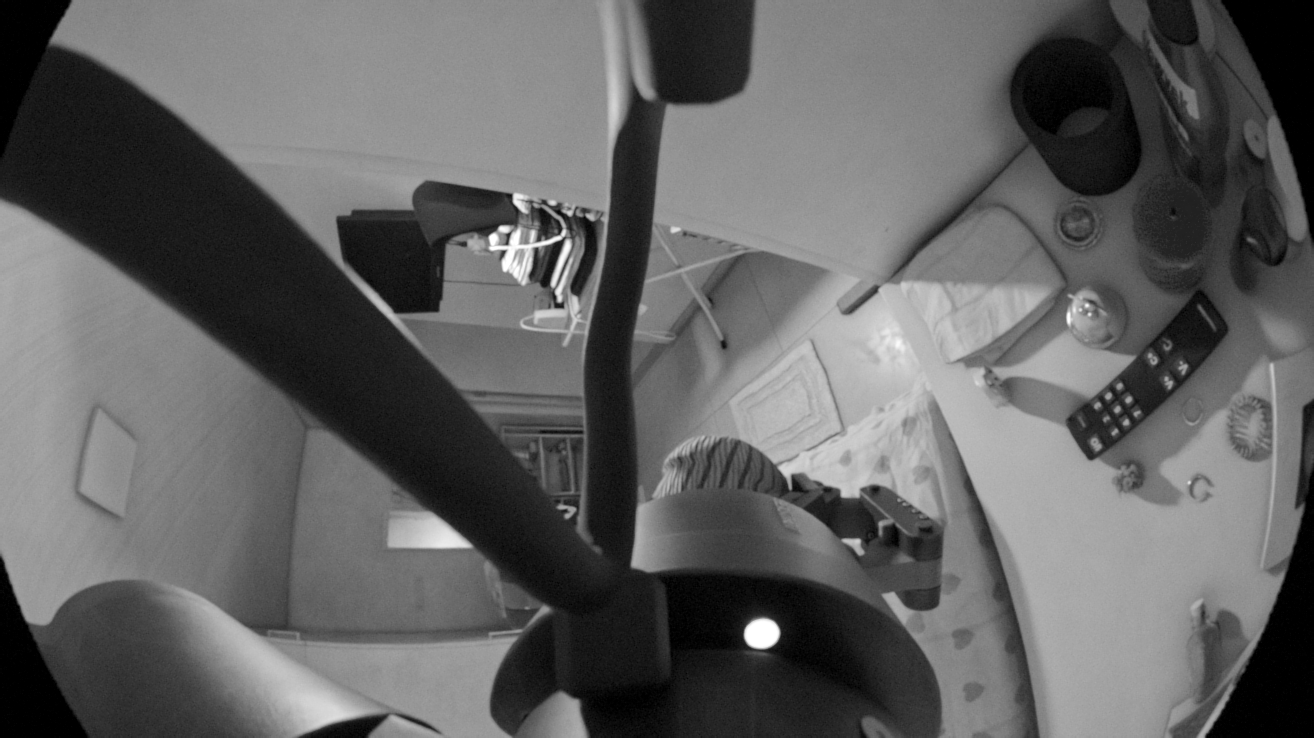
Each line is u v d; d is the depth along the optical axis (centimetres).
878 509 12.8
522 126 25.9
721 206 35.2
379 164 25.9
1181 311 17.4
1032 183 31.1
